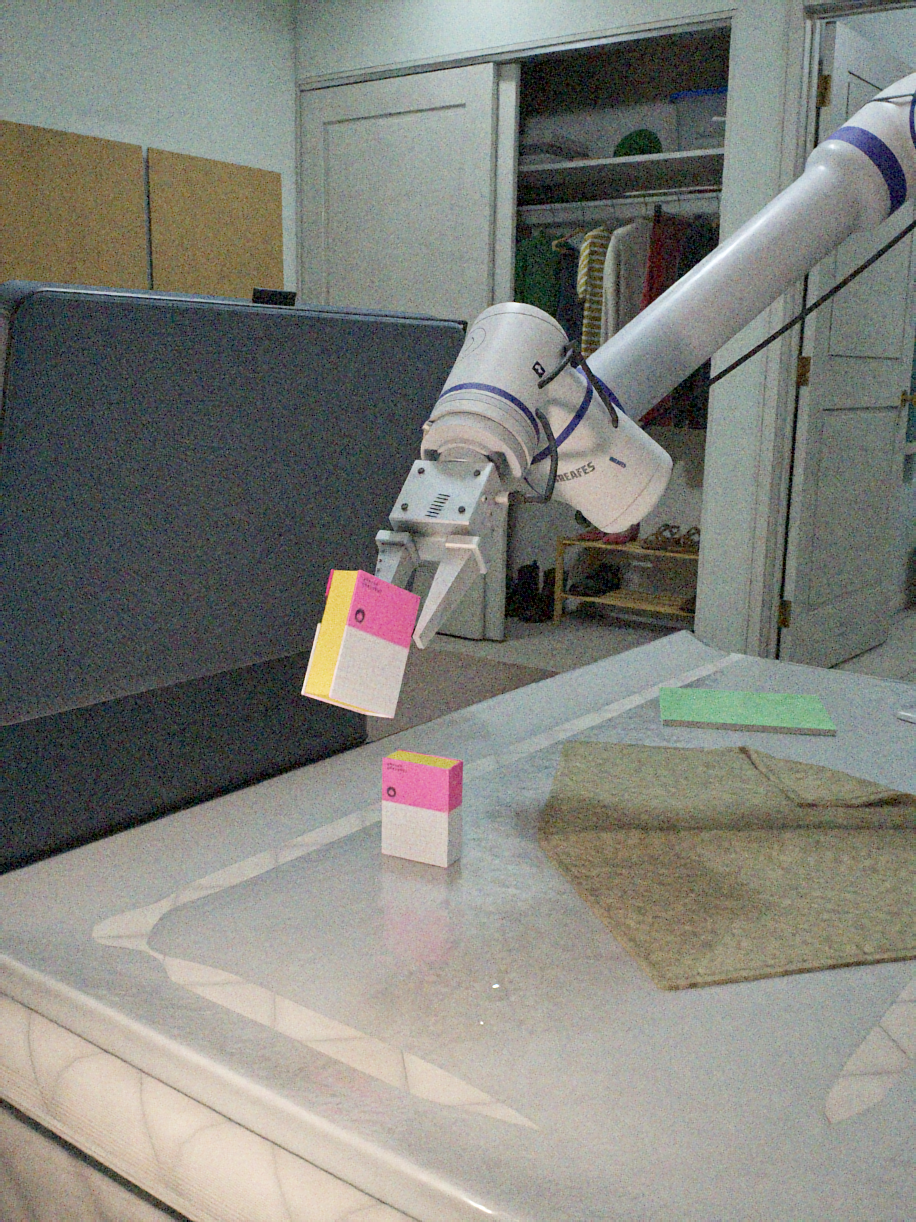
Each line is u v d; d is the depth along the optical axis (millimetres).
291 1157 730
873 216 1326
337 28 4408
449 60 4146
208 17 4196
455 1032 872
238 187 4364
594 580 4717
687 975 949
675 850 1187
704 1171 725
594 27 3805
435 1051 847
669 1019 896
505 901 1086
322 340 1315
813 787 1367
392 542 1002
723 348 3702
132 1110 785
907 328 4289
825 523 3942
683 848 1190
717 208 4452
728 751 1501
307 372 1315
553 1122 770
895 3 3312
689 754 1495
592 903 1072
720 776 1417
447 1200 695
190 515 1256
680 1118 777
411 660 2203
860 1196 703
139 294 1136
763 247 1289
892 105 1310
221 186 4300
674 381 1289
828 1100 799
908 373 4361
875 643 4483
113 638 1235
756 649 3761
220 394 1227
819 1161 736
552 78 4778
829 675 1931
